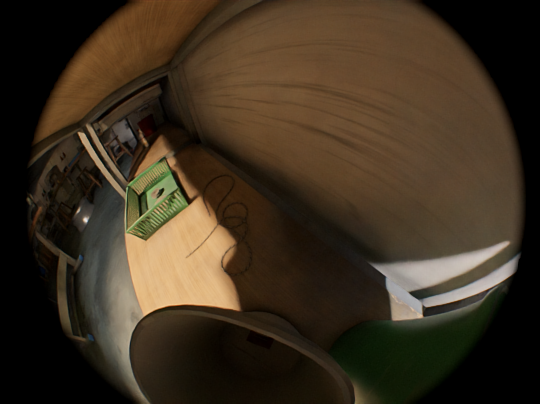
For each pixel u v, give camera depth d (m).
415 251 0.229
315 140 0.302
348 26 0.078
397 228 0.253
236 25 0.163
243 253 0.385
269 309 0.285
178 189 0.422
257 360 0.186
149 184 0.634
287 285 0.323
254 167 0.615
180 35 0.154
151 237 0.419
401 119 0.138
